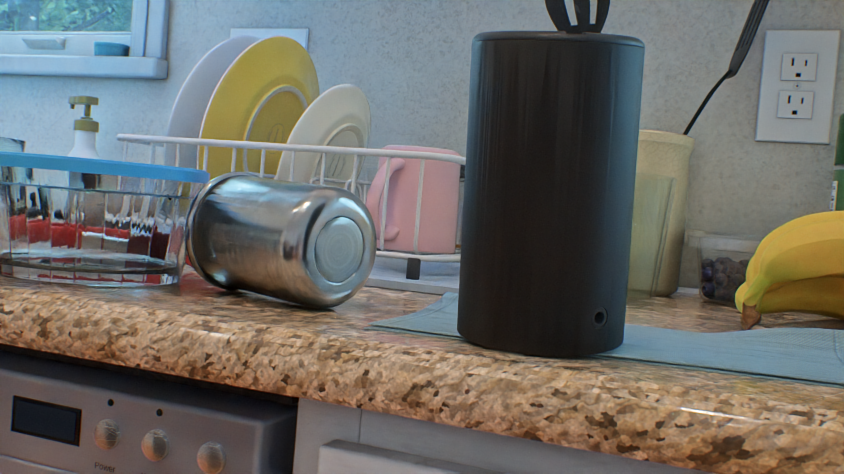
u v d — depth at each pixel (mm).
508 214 443
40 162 565
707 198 1001
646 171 893
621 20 1038
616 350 478
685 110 1011
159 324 493
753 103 983
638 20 1031
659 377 418
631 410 392
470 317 467
